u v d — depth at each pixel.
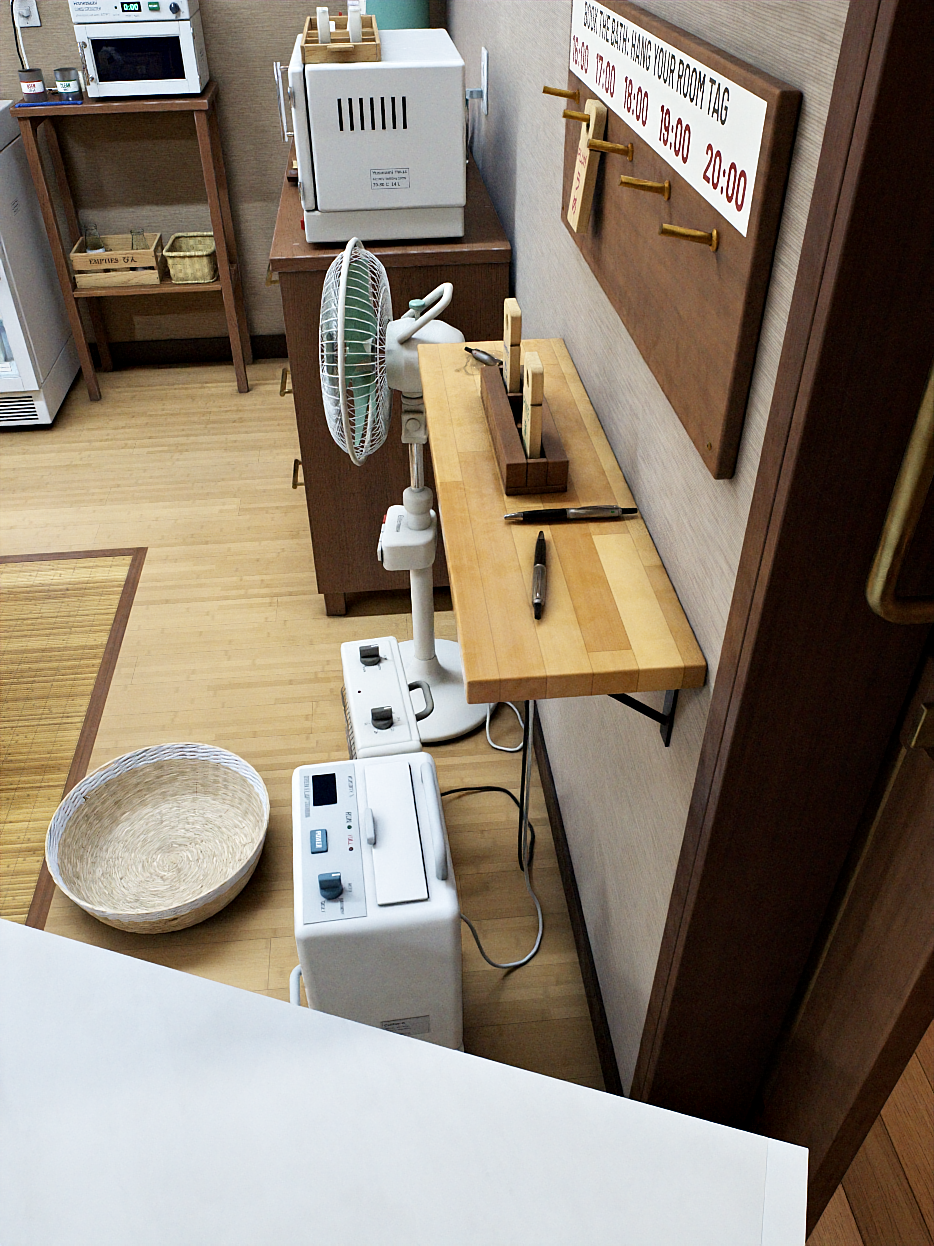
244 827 1.798
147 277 3.011
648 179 0.867
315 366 1.899
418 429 1.669
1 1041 0.683
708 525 0.821
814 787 0.821
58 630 2.265
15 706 2.065
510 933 1.624
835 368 0.581
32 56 2.819
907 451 0.563
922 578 0.690
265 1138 0.630
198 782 1.845
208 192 2.842
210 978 1.563
